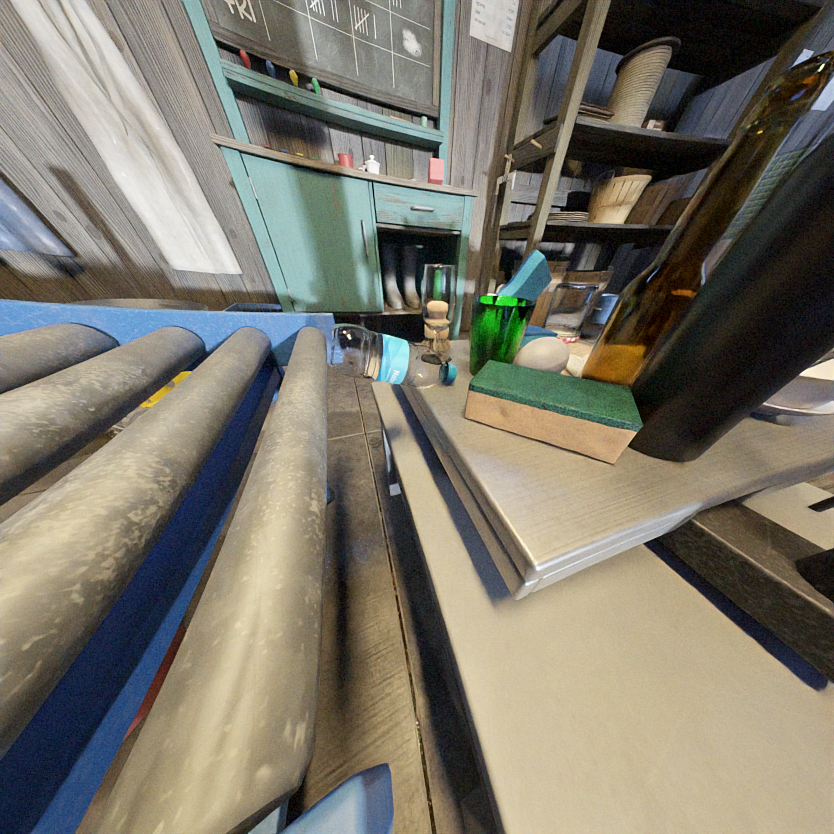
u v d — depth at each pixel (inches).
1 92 46.55
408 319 85.35
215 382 9.67
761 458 9.15
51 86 47.01
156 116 48.20
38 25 42.67
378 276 57.85
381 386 21.07
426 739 15.83
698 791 6.05
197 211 54.35
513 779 5.83
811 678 7.73
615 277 107.43
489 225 77.77
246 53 48.97
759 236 6.19
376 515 27.65
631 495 7.38
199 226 56.35
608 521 6.60
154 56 47.69
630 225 72.58
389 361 10.25
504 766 5.94
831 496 13.27
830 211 5.44
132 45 46.88
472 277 84.94
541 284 16.02
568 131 54.86
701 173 92.73
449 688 17.40
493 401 9.18
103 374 9.66
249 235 61.12
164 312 14.26
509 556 6.56
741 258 6.42
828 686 7.66
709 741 6.57
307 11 48.98
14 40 45.00
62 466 32.30
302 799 14.46
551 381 9.60
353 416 44.01
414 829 13.94
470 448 8.77
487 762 5.98
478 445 8.94
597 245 95.52
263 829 10.37
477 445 8.94
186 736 2.89
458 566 9.12
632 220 80.57
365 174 46.89
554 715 6.53
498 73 61.62
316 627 4.10
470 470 7.97
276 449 6.48
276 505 5.11
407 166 63.79
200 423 7.93
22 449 7.10
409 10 52.47
